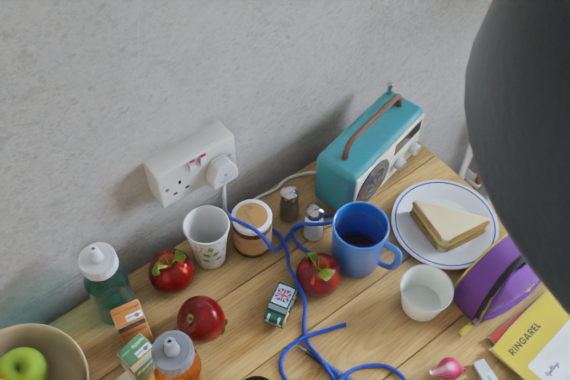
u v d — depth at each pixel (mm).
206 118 1082
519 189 228
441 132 1746
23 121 849
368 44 1241
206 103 1056
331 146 1214
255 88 1111
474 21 1447
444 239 1196
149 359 1022
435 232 1207
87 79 870
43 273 1082
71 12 786
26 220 974
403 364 1112
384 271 1214
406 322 1156
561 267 217
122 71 899
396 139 1232
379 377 1098
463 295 1145
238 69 1050
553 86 211
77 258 1113
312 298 1181
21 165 897
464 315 1165
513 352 1109
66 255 1089
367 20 1186
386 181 1335
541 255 225
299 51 1120
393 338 1138
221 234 1208
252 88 1106
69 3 777
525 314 1150
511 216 236
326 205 1299
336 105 1315
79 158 958
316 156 1402
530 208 225
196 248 1144
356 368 1094
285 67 1125
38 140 886
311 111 1271
